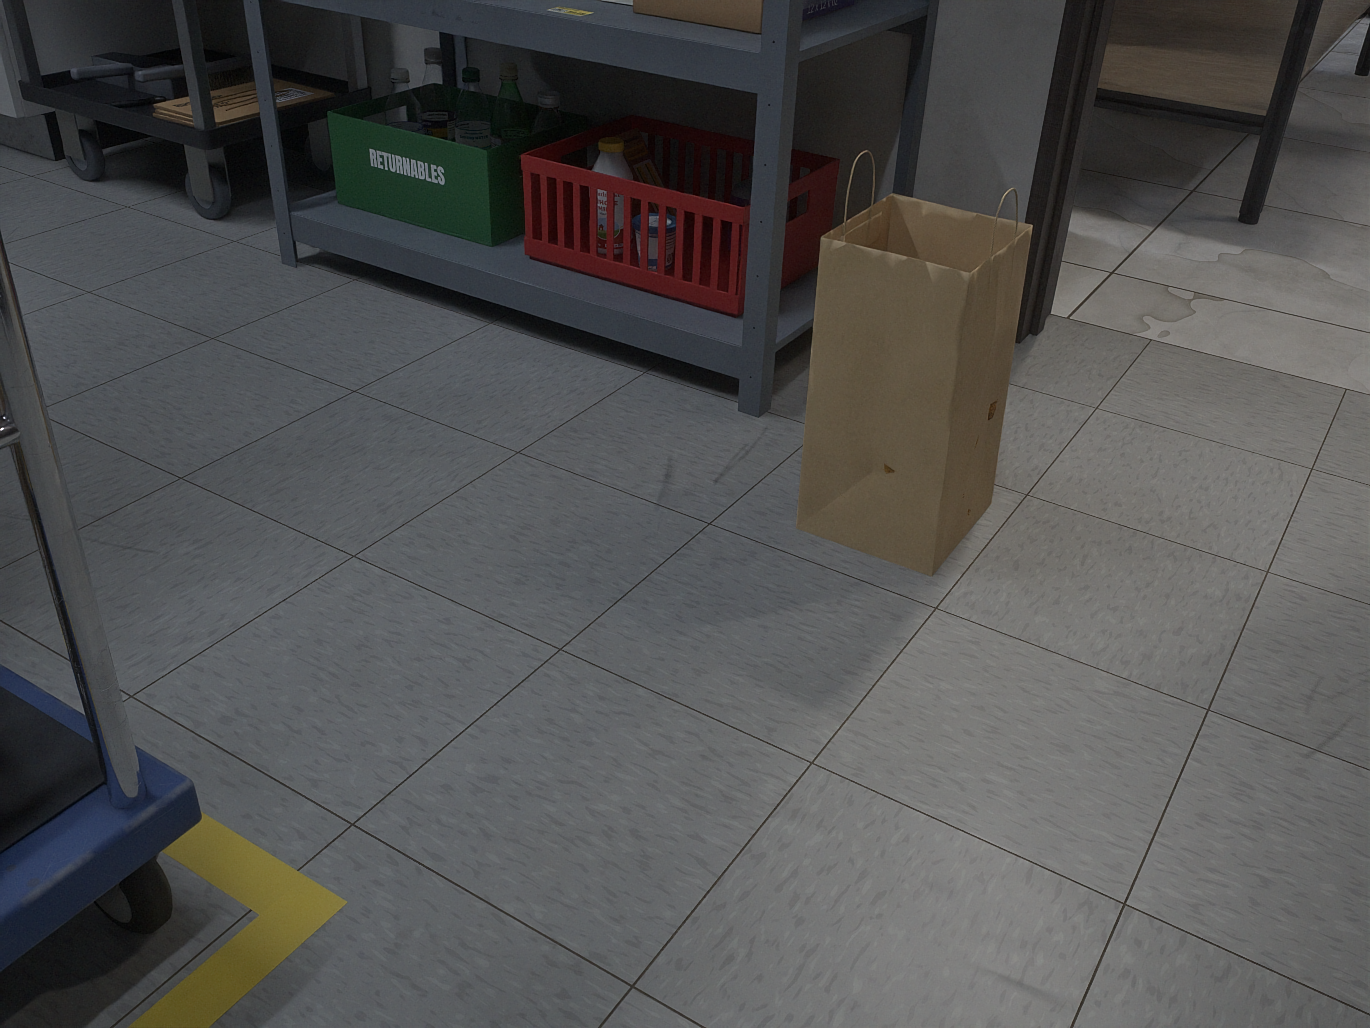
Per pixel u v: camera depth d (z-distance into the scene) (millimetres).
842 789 1183
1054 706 1295
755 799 1167
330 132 2139
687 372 1921
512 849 1105
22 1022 943
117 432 1698
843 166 2090
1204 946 1045
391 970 994
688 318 1847
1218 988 1010
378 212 2164
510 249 2054
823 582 1466
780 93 1560
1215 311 2208
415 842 1107
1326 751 1253
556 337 2010
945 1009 984
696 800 1163
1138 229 2559
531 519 1556
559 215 1941
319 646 1331
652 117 2248
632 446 1720
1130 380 1958
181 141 2264
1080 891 1089
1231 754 1244
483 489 1611
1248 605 1460
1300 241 2536
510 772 1184
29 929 845
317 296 2111
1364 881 1112
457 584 1435
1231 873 1113
